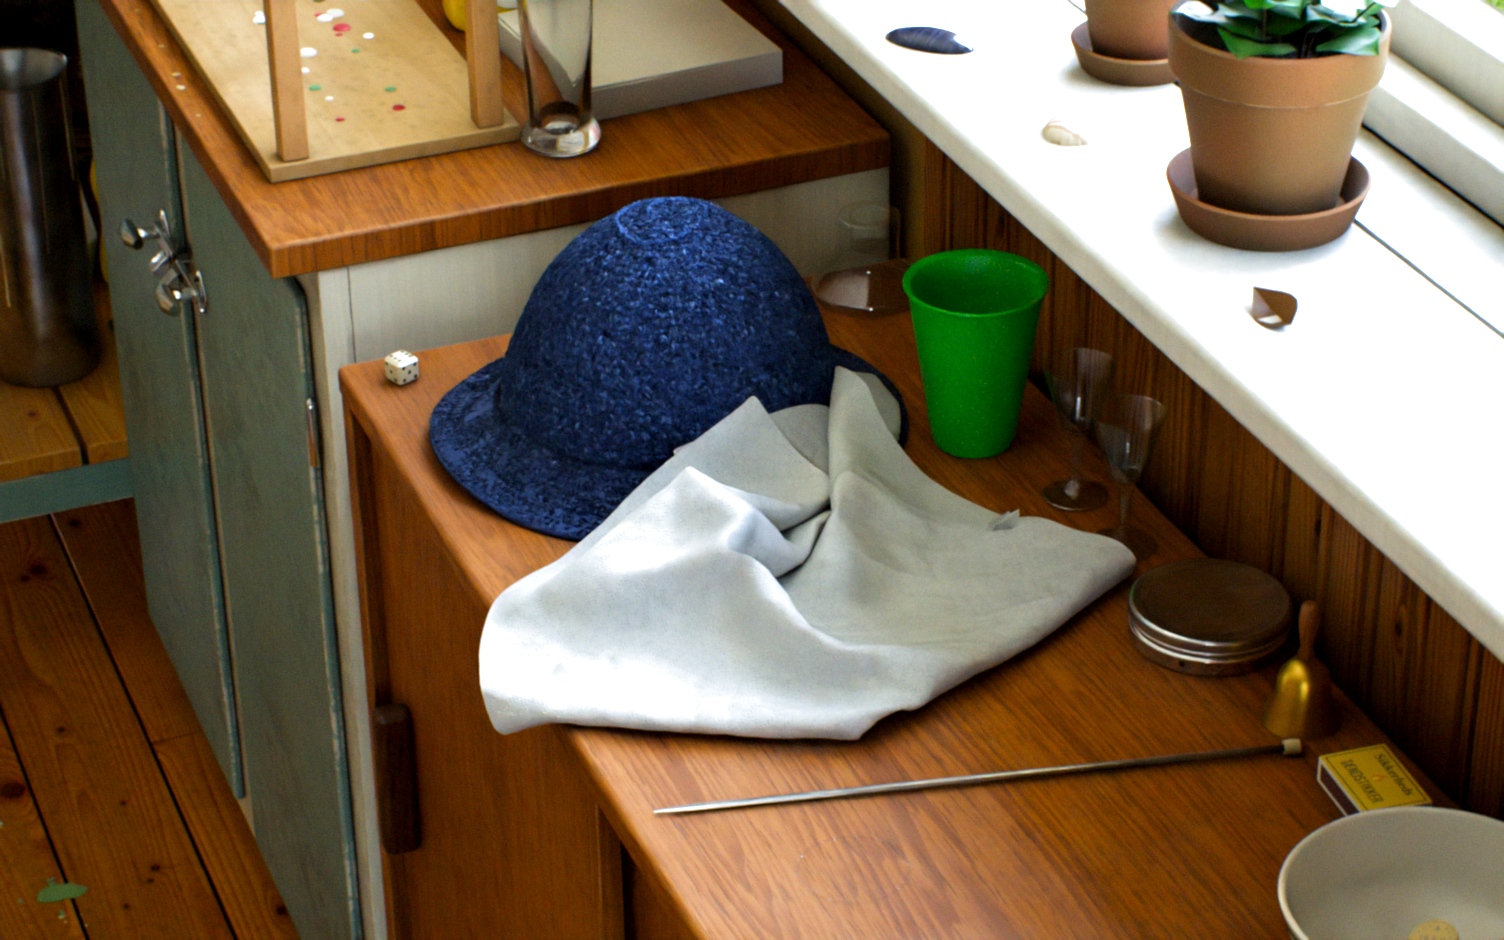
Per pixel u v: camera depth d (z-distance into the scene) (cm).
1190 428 193.4
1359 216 173.6
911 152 226.9
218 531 267.2
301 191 218.5
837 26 196.9
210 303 245.4
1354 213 170.6
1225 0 170.8
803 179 224.1
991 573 187.4
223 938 281.1
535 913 195.6
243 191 218.6
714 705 174.6
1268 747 172.5
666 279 191.8
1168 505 197.7
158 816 296.1
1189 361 162.7
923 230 227.6
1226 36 165.9
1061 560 186.3
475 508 195.2
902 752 173.5
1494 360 159.9
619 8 238.5
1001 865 165.0
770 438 193.9
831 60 237.2
